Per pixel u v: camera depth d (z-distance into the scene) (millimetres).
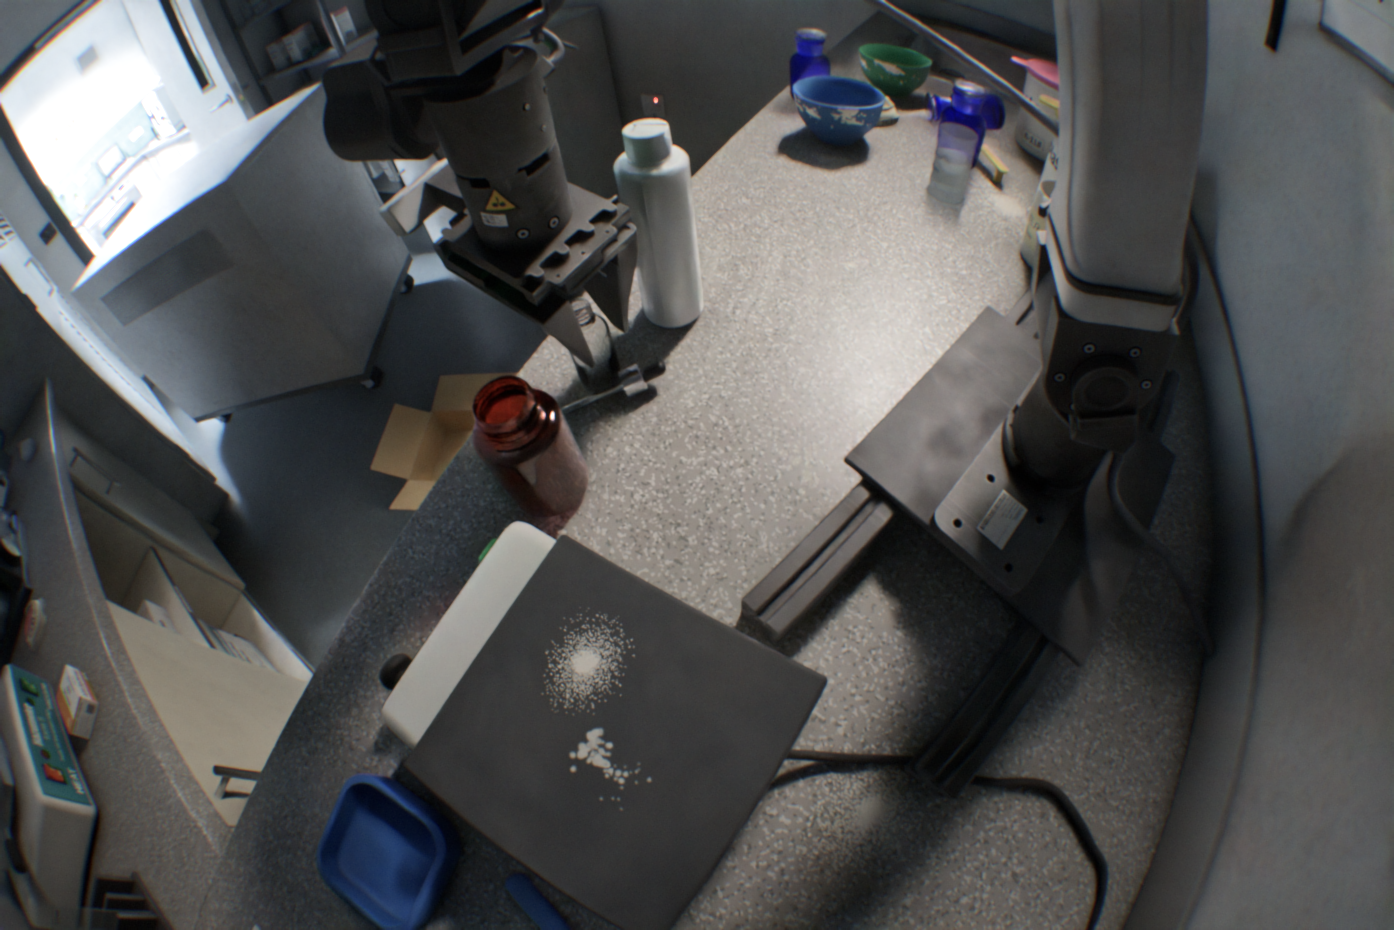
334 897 242
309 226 1246
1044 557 274
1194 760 205
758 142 587
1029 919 196
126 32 1750
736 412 393
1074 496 279
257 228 1024
